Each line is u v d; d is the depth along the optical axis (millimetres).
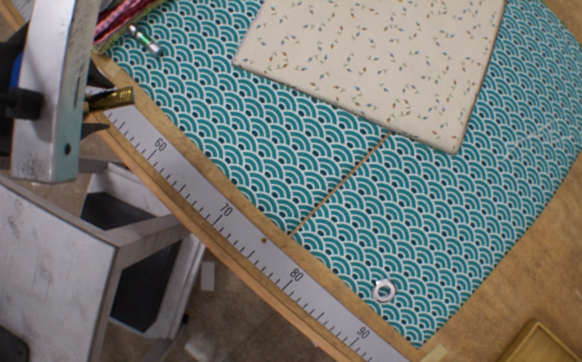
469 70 443
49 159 148
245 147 443
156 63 446
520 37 447
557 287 437
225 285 1231
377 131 443
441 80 442
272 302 438
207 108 444
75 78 159
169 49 446
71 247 401
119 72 446
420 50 444
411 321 436
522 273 438
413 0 446
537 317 436
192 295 1230
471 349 435
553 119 444
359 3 445
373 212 440
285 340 1225
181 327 1129
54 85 147
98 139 1246
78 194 1240
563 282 438
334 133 443
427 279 438
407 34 444
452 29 444
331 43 444
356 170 442
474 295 438
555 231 440
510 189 441
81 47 160
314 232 440
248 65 444
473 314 437
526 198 441
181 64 446
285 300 438
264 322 1227
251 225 439
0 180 425
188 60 446
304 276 437
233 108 444
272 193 441
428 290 438
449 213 440
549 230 440
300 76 442
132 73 445
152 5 437
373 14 445
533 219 440
